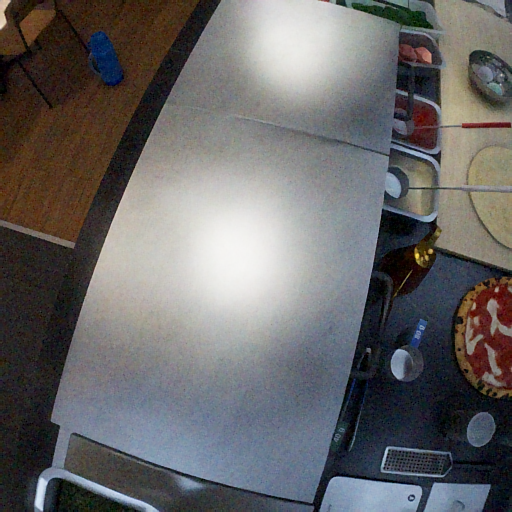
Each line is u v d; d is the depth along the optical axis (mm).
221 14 690
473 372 747
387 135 610
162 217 560
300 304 528
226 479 459
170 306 524
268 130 606
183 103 619
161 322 517
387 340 789
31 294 1716
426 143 924
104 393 487
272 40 668
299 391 495
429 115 923
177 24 2236
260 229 558
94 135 1973
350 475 706
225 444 473
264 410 487
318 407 489
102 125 1992
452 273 833
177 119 610
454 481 694
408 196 883
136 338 510
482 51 942
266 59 652
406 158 865
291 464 466
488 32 1078
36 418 719
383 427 736
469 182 872
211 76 638
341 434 698
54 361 758
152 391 490
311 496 453
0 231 1806
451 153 904
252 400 491
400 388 759
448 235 838
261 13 693
